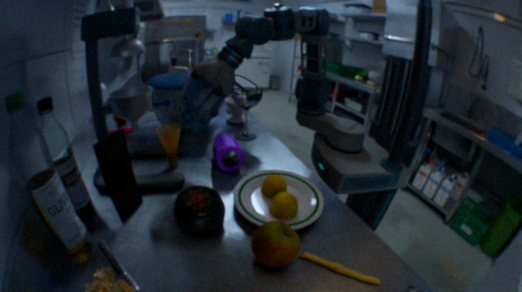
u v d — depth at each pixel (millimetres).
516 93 828
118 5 673
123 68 1047
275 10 439
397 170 578
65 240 182
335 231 358
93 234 272
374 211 769
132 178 351
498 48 947
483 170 1286
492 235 753
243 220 379
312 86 732
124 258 251
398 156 571
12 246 89
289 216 376
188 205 331
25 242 122
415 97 494
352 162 632
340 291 237
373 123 815
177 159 518
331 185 620
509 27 712
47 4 213
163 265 261
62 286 145
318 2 3541
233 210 402
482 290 237
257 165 561
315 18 568
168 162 509
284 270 280
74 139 399
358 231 354
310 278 265
